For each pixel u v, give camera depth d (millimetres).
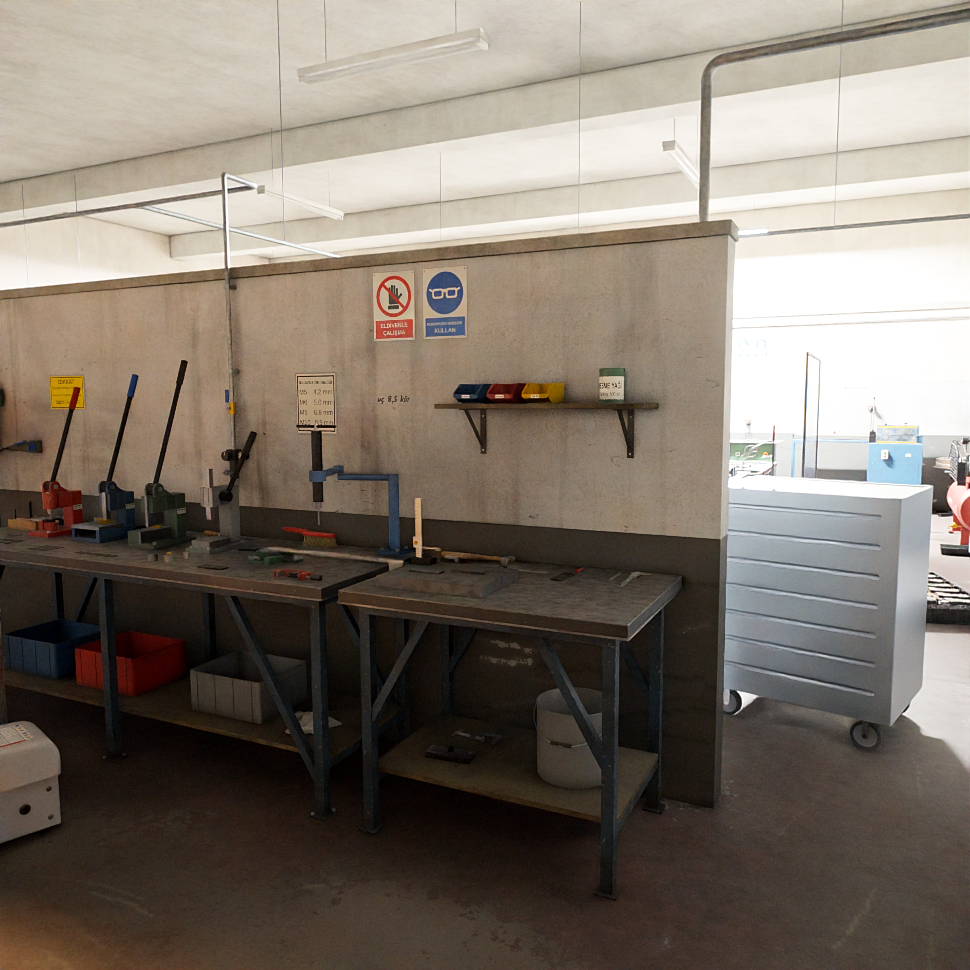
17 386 4425
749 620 3691
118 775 3241
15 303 4366
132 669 3483
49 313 4256
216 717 3267
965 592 5591
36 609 4538
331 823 2868
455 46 4517
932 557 7557
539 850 2691
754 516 3635
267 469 3716
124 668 3501
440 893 2459
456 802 3013
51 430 4338
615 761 2407
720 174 9162
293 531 3568
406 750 2952
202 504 3410
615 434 2982
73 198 9191
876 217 10593
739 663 3750
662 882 2510
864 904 2397
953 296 10302
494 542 3243
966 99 7111
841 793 3068
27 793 2746
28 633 3965
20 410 4433
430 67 6374
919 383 10561
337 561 3195
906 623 3452
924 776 3203
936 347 10438
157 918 2347
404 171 9288
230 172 8176
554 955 2184
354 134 7503
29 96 6945
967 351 10293
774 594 3606
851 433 10971
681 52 6117
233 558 3265
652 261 2862
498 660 3286
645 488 2952
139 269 12369
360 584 2798
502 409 3171
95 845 2733
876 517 3319
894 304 10599
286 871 2577
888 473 10369
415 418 3347
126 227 12126
